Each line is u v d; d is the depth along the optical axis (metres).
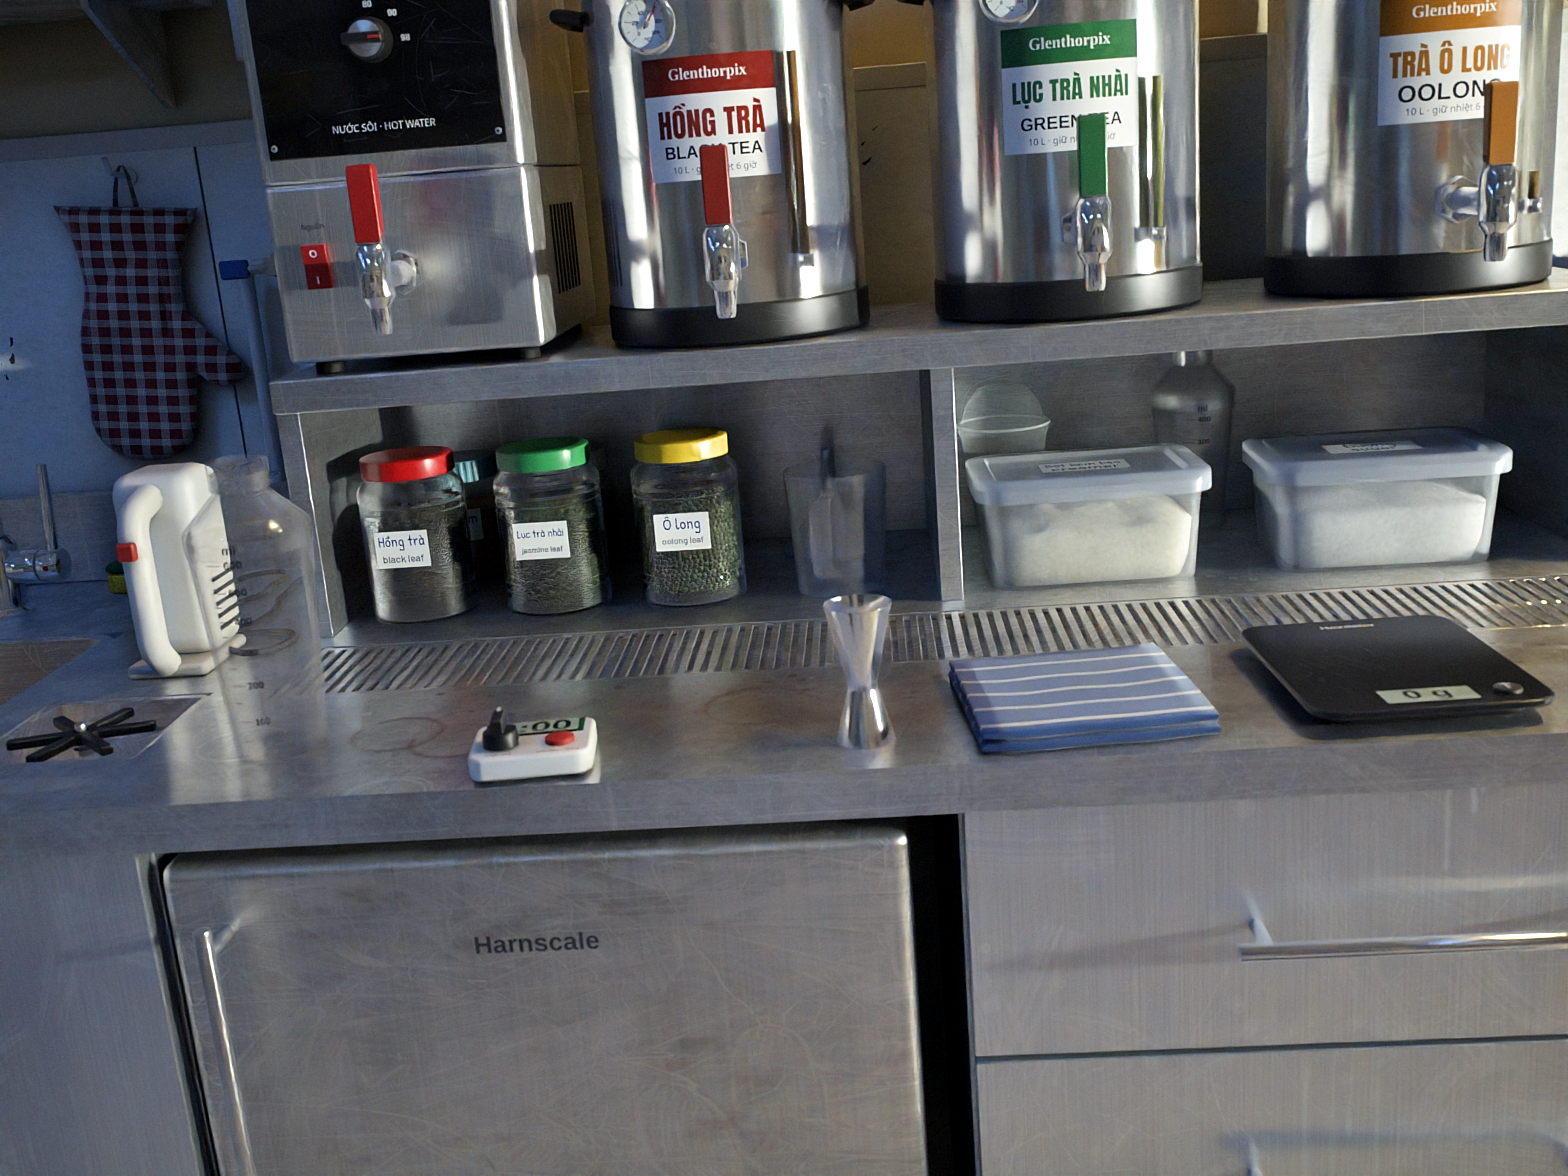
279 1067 1.134
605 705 1.197
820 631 1.346
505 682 1.274
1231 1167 1.110
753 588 1.498
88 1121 1.151
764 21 1.297
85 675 1.387
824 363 1.342
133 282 1.643
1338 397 1.623
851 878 1.071
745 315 1.351
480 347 1.369
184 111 1.635
